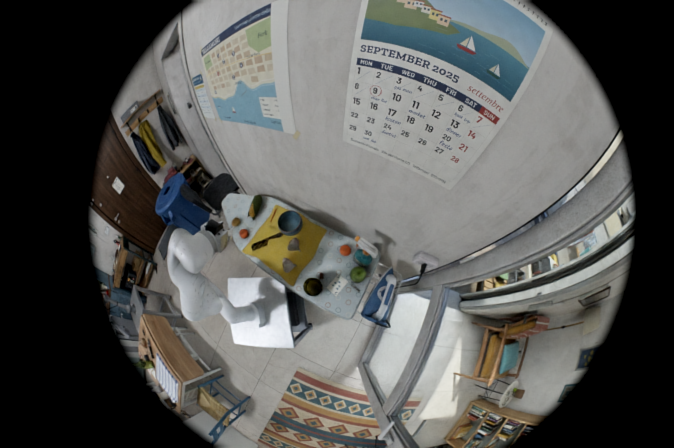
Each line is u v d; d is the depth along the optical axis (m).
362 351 1.125
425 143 0.284
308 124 0.370
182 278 0.188
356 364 1.046
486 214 0.343
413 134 0.280
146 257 0.732
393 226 0.600
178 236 0.187
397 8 0.082
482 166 0.258
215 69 0.225
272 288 0.740
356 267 0.653
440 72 0.159
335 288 0.647
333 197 0.621
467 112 0.191
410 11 0.081
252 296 0.689
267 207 0.789
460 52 0.113
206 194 1.150
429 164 0.319
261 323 0.596
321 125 0.359
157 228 0.994
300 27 0.138
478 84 0.141
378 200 0.514
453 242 0.507
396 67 0.182
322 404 0.730
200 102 0.398
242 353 0.857
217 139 0.658
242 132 0.507
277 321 0.654
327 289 0.640
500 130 0.181
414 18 0.092
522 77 0.080
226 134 0.570
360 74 0.215
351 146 0.381
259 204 0.750
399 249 0.739
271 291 0.730
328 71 0.228
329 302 0.613
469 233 0.432
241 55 0.192
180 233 0.195
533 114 0.114
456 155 0.269
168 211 0.768
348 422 0.611
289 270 0.621
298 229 0.699
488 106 0.160
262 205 0.790
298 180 0.633
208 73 0.237
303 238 0.738
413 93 0.212
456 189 0.339
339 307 0.608
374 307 0.572
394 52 0.159
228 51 0.169
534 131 0.133
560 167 0.127
